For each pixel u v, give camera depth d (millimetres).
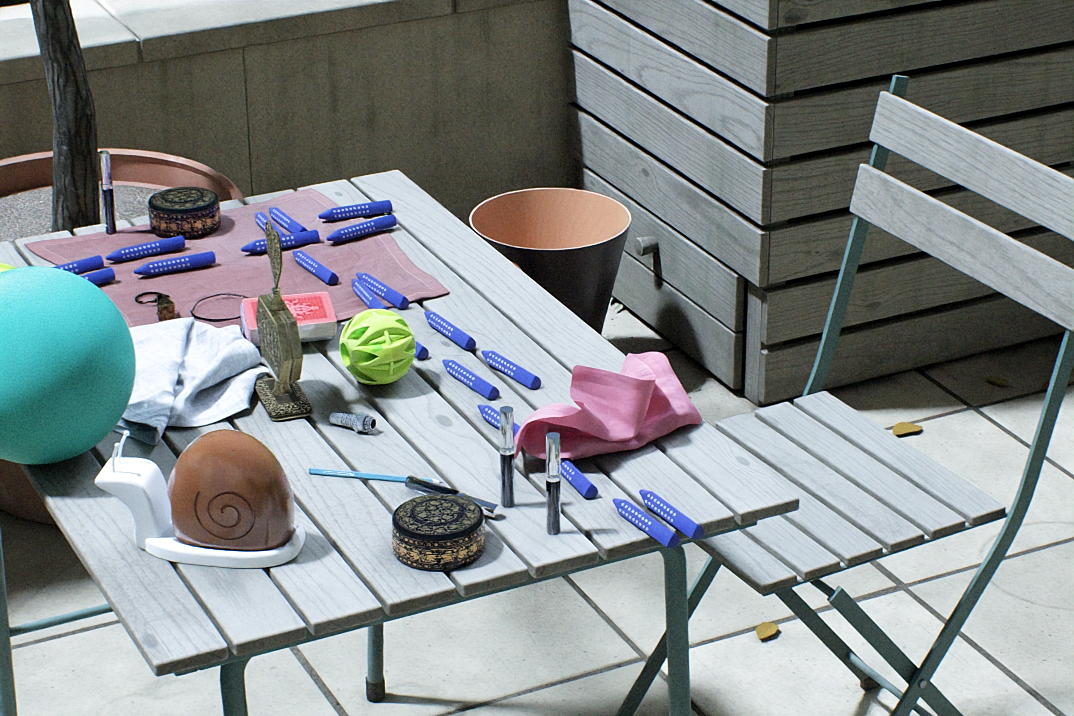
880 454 2802
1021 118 3926
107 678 3242
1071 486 3690
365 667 3258
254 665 3268
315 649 3299
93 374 2171
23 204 3702
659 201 4060
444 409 2346
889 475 2757
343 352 2381
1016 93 3894
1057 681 3217
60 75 3445
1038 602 3393
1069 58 3914
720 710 3160
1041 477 3716
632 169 4127
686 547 3537
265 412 2344
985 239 2706
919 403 3945
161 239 2724
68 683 3232
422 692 3204
